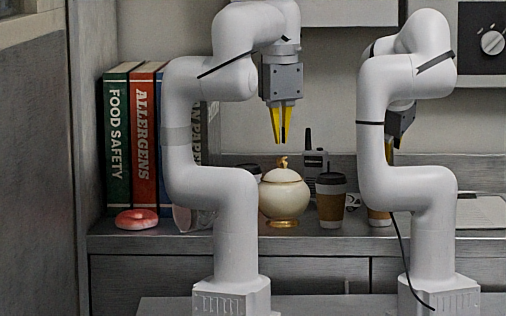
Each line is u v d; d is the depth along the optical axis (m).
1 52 1.959
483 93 2.859
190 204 2.274
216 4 2.873
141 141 2.649
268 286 2.281
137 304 2.574
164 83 2.248
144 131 2.645
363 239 2.491
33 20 2.164
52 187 2.290
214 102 2.761
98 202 2.695
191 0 2.876
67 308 2.411
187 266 2.551
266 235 2.513
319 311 2.363
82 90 2.535
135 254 2.559
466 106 2.867
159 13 2.887
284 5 2.387
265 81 2.425
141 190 2.668
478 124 2.872
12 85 2.022
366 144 2.215
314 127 2.905
